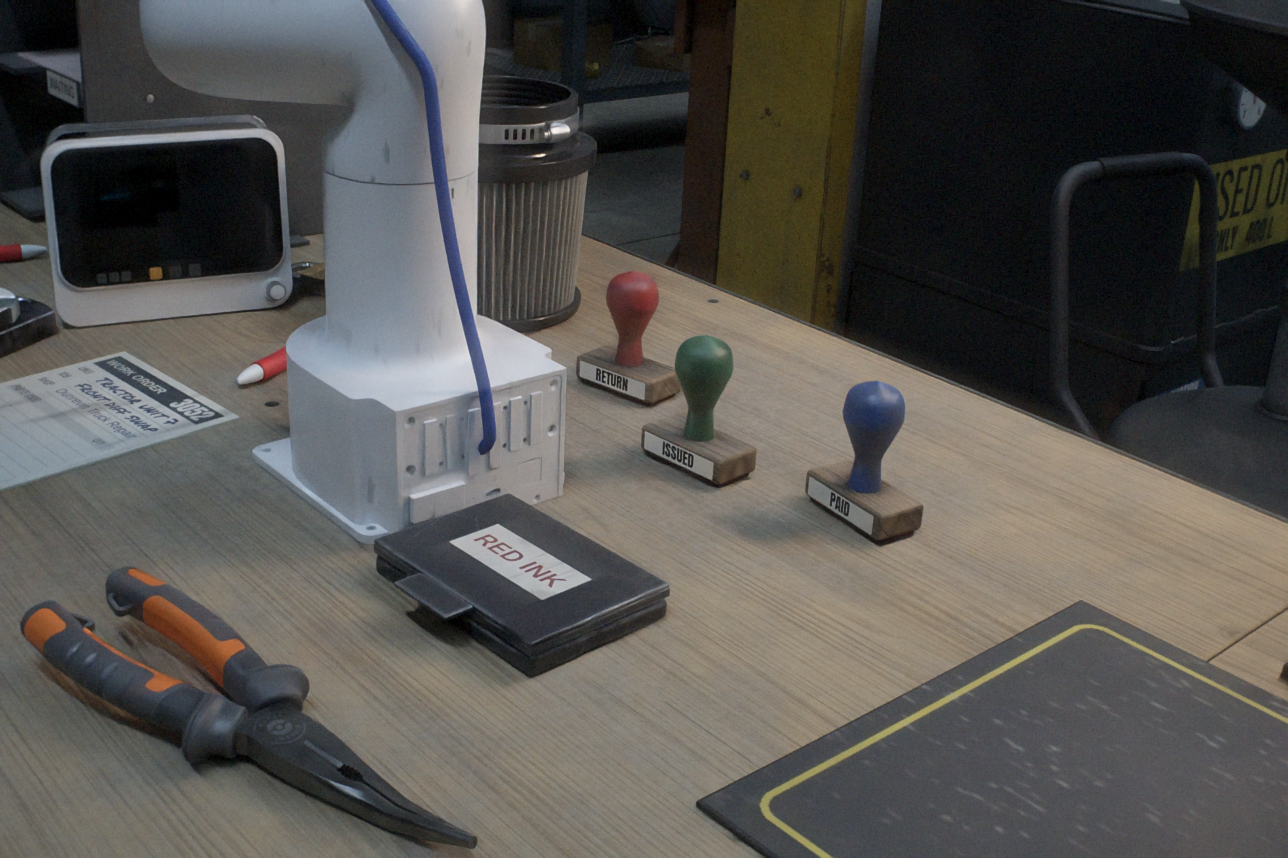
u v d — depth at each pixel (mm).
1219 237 2355
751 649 678
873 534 775
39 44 1237
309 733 575
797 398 956
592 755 597
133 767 570
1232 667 683
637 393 927
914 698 641
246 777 569
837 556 764
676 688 645
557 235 1025
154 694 579
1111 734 623
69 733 586
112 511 762
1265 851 554
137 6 1056
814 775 587
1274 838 561
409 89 704
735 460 826
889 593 731
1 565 704
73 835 530
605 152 5576
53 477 794
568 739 606
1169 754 611
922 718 628
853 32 2607
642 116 6205
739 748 607
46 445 824
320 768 558
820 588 732
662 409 927
